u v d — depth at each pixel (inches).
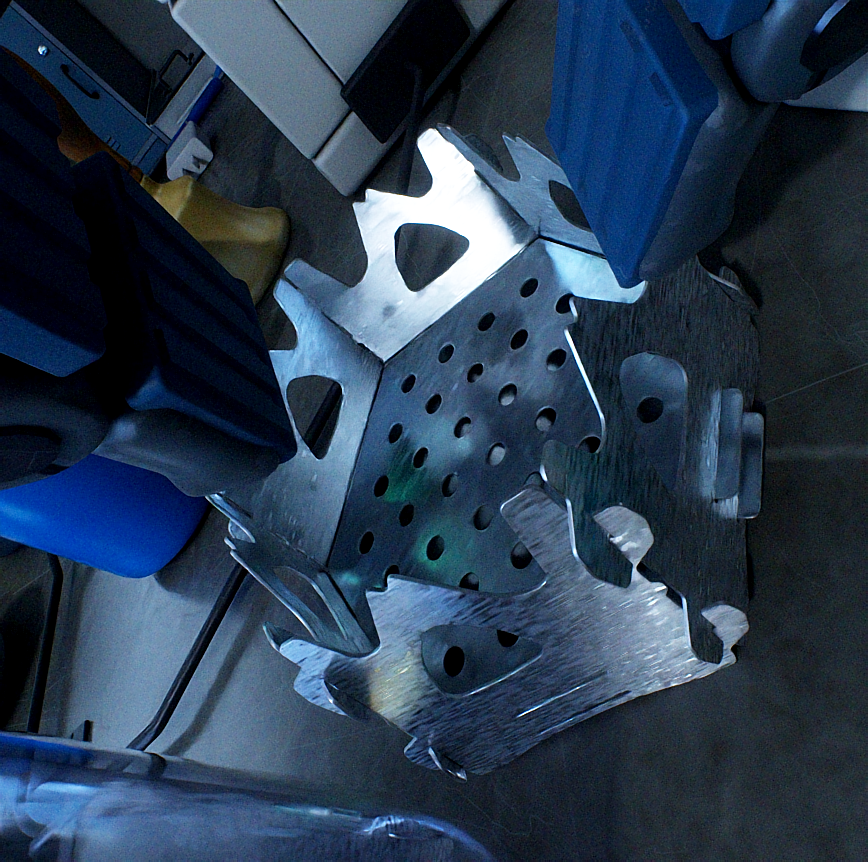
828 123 6.09
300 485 6.81
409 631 4.09
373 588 3.80
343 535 7.21
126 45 89.65
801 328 5.43
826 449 4.91
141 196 2.20
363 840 6.17
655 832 4.60
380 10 10.32
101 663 11.12
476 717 4.92
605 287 6.18
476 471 6.28
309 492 6.93
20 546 16.70
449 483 7.00
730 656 4.63
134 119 79.63
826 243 5.60
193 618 9.79
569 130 2.79
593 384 3.73
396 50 10.45
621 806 4.81
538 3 10.73
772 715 4.43
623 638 4.36
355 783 6.51
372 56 10.39
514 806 5.34
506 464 6.07
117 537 9.76
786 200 6.04
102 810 9.25
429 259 9.65
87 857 9.01
